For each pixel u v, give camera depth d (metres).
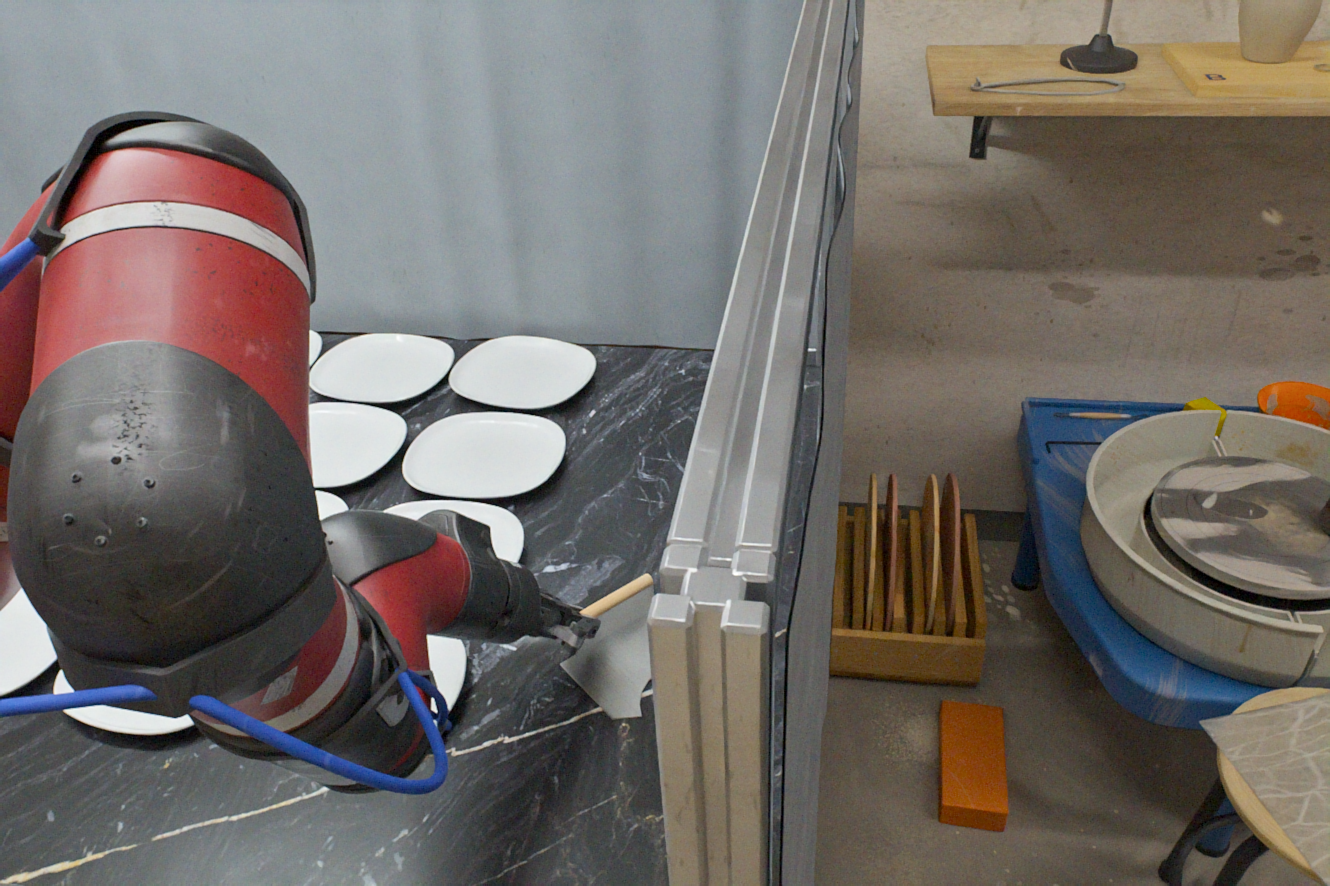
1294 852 1.170
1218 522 1.539
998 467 2.185
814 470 0.316
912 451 2.195
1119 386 2.032
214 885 0.880
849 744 1.886
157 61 1.420
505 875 0.874
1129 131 1.753
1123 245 1.868
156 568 0.354
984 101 1.490
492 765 0.964
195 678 0.375
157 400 0.370
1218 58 1.531
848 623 2.056
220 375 0.386
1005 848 1.706
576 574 1.163
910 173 1.852
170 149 0.427
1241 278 1.869
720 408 0.337
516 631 0.931
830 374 0.482
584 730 0.990
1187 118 1.726
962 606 1.911
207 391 0.380
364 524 0.788
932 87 1.554
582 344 1.666
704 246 1.441
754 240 0.434
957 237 1.907
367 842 0.906
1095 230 1.860
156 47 1.409
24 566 0.362
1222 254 1.850
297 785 0.957
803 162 0.502
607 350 1.547
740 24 1.267
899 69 1.752
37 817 0.944
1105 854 1.689
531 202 1.451
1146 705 1.471
